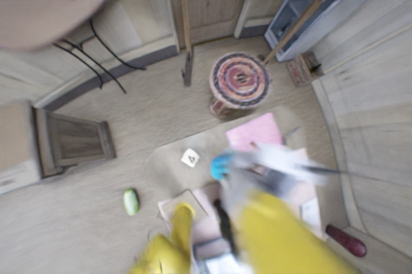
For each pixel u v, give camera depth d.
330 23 0.768
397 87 0.694
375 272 0.888
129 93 1.326
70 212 1.221
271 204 0.092
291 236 0.064
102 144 1.147
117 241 1.201
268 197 0.092
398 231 0.914
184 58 1.355
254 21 1.108
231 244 0.293
